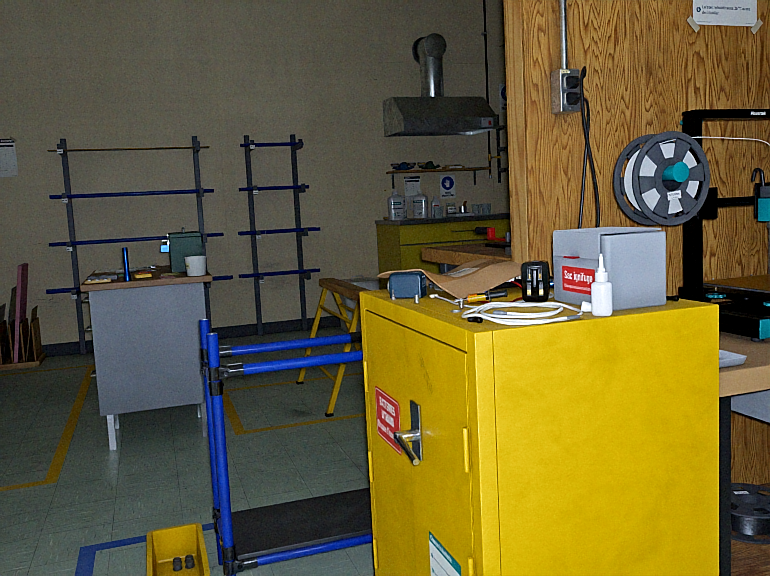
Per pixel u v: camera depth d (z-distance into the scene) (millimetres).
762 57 1984
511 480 1088
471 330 1067
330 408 3553
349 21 5997
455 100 6038
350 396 3910
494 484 1080
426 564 1324
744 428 2076
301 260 5987
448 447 1174
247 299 5920
